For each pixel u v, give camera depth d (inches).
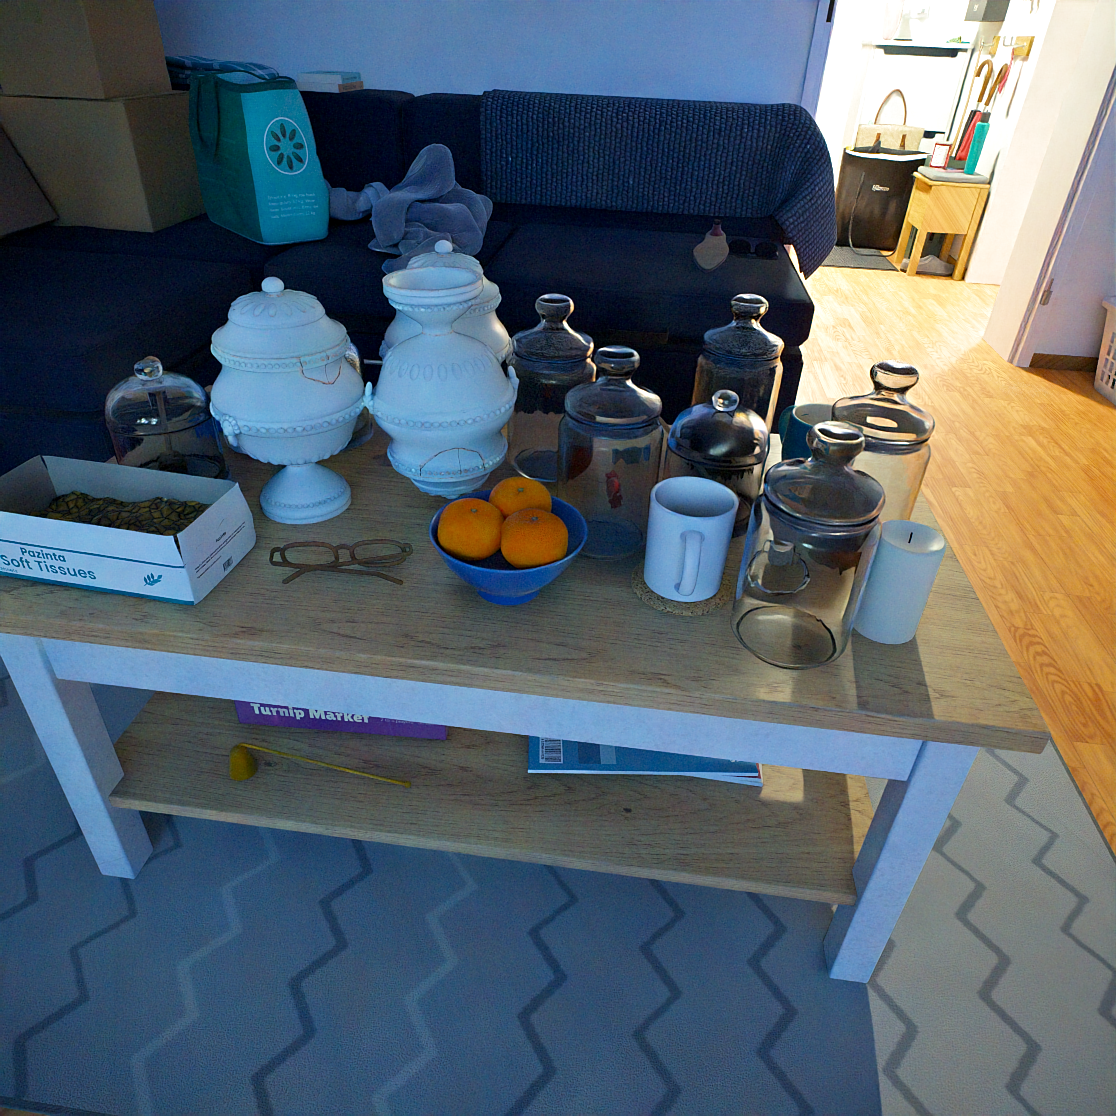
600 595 30.45
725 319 71.53
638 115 86.48
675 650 27.90
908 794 29.07
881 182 156.62
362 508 35.22
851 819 36.55
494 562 30.91
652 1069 32.63
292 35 97.38
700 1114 31.33
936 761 27.99
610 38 93.44
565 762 37.83
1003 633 58.26
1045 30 124.34
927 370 105.05
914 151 158.36
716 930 37.81
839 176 160.30
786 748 28.98
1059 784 46.17
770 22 90.68
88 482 32.64
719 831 35.72
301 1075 31.95
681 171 88.76
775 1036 33.89
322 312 30.83
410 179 75.64
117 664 31.01
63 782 35.19
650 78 95.14
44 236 77.84
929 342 115.05
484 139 89.53
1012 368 106.99
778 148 86.19
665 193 90.21
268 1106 31.00
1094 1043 34.15
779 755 29.22
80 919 37.07
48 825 41.27
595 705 29.00
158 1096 31.14
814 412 37.90
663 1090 31.99
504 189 92.12
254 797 36.31
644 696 26.45
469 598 29.98
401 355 31.52
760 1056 33.20
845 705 25.90
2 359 53.32
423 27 95.19
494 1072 32.31
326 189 77.79
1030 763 47.44
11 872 38.95
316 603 29.36
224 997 34.37
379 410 31.92
